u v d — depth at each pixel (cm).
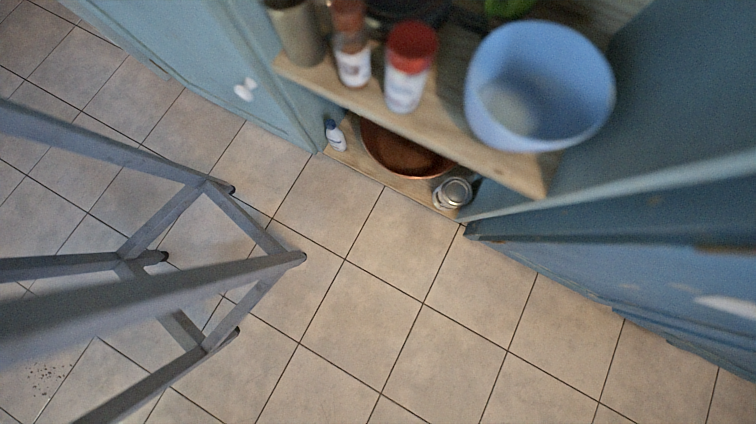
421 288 67.3
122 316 18.8
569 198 25.8
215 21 25.4
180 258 69.5
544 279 67.6
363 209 71.9
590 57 24.3
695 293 27.0
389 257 69.1
